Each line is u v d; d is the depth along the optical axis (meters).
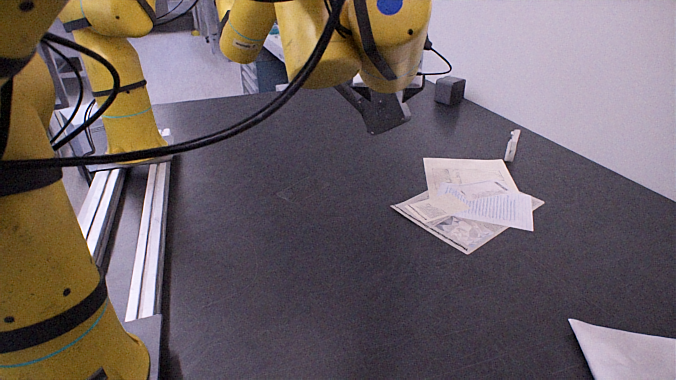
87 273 0.418
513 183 1.004
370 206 0.929
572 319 0.607
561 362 0.567
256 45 0.961
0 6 0.200
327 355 0.584
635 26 0.942
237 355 0.587
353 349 0.592
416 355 0.581
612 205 0.914
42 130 0.364
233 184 1.033
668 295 0.673
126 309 0.669
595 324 0.623
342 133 1.316
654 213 0.883
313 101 1.614
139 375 0.497
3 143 0.312
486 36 1.434
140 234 0.783
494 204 0.923
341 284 0.710
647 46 0.924
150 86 4.728
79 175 2.787
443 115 1.445
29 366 0.392
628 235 0.816
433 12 1.724
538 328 0.619
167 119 1.464
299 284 0.712
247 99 1.654
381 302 0.671
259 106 1.573
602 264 0.742
